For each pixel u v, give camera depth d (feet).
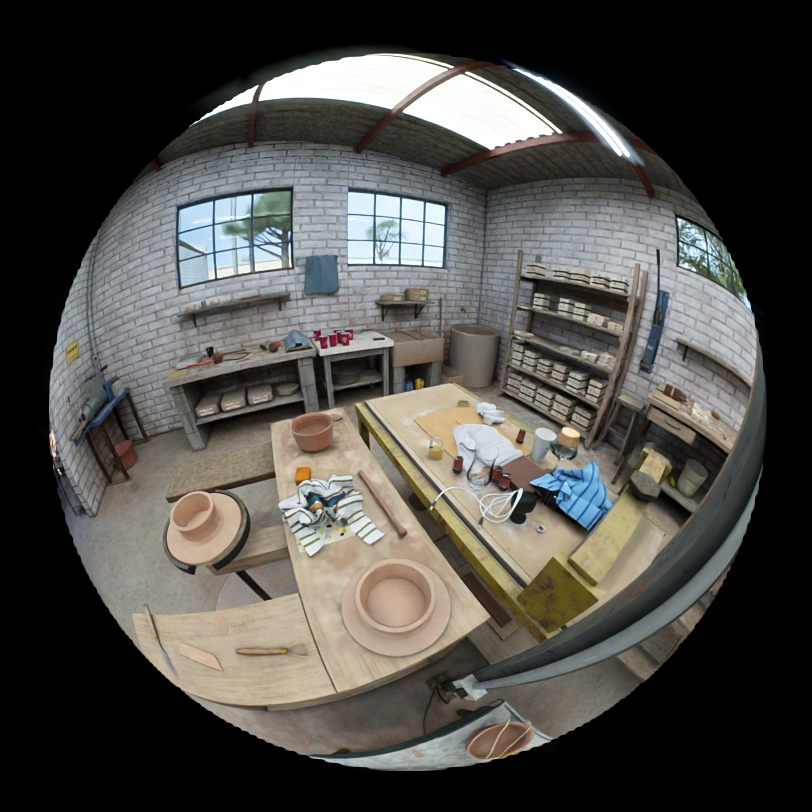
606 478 6.057
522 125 3.623
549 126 3.192
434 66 1.595
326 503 2.209
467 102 3.136
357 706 1.952
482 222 9.862
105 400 4.460
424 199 8.446
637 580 0.439
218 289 6.523
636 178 3.494
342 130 4.854
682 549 0.281
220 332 7.197
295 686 0.916
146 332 5.625
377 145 6.033
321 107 3.342
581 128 2.577
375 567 1.602
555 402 8.337
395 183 7.449
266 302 7.601
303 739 1.126
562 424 8.056
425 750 0.747
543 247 7.949
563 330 8.409
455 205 8.911
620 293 5.135
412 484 2.678
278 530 2.183
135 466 5.473
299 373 7.524
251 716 1.230
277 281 7.450
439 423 3.529
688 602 0.168
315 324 8.847
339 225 7.478
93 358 4.149
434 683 2.338
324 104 3.235
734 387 2.993
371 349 8.515
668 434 5.455
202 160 3.692
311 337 9.007
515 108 2.885
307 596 1.555
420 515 4.413
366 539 2.063
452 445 3.092
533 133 3.854
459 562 3.607
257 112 2.676
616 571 1.472
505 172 7.034
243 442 7.250
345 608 1.479
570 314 7.265
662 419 4.260
